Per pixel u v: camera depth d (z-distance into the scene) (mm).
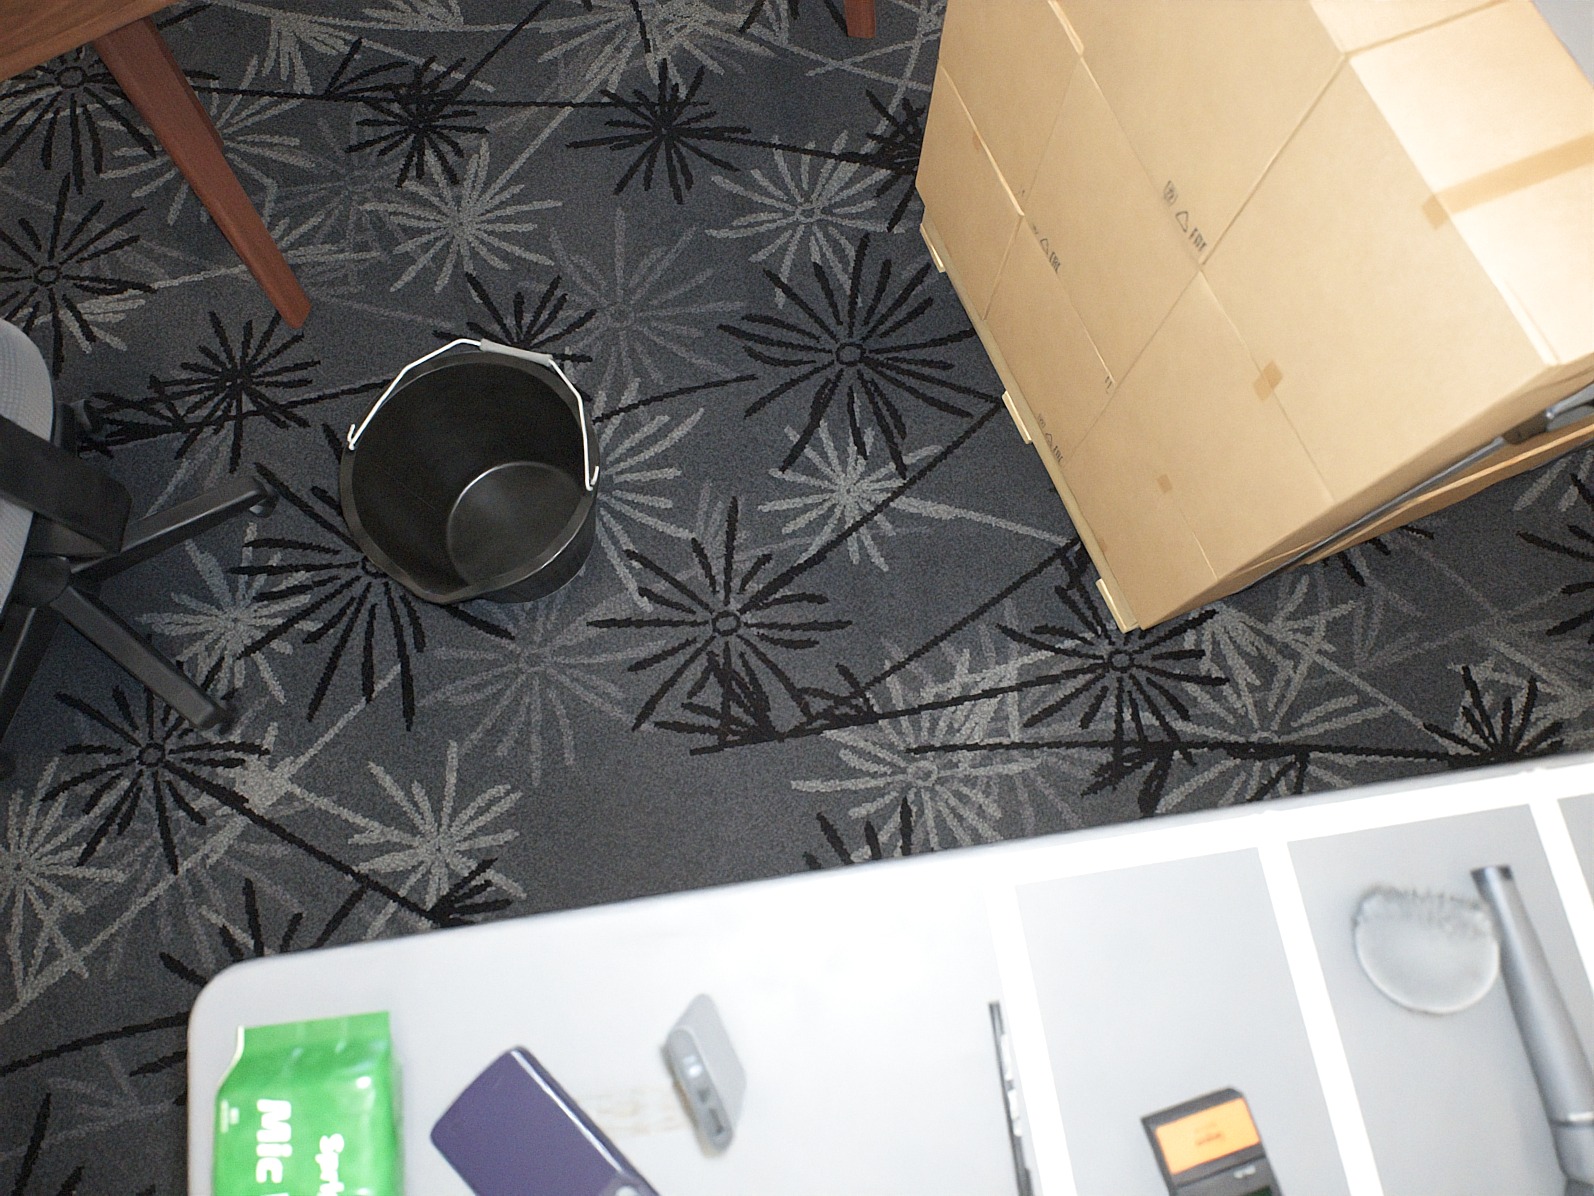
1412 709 1482
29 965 1397
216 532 1555
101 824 1445
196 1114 674
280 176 1714
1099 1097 676
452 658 1504
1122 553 1365
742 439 1592
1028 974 695
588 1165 651
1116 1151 668
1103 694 1489
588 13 1797
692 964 697
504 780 1459
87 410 1562
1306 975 694
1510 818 721
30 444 940
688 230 1686
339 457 1585
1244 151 837
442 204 1699
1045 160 1159
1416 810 722
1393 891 663
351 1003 691
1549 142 686
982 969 696
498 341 1635
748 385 1615
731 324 1642
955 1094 676
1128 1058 682
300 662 1503
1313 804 724
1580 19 708
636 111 1745
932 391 1612
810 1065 681
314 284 1662
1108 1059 682
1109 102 997
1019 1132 663
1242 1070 680
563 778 1460
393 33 1787
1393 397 782
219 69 1769
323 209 1698
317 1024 666
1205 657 1502
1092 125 1040
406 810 1449
